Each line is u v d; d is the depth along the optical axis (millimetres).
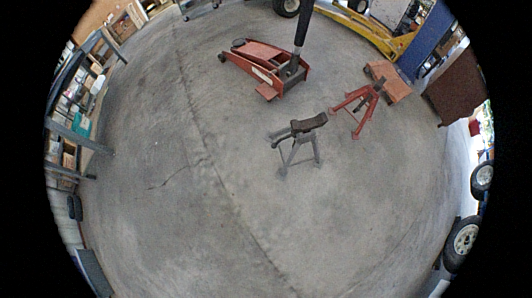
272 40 866
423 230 432
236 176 611
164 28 1208
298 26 344
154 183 605
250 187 596
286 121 674
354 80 748
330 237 517
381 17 1058
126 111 771
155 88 800
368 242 487
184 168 626
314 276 460
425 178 542
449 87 352
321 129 659
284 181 599
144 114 738
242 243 526
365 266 443
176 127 691
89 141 397
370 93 453
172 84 791
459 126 637
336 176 595
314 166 612
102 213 516
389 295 306
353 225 524
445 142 596
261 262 497
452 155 549
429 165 562
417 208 494
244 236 536
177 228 540
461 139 579
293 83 649
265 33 901
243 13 1062
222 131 671
